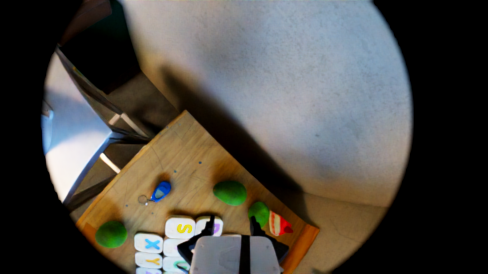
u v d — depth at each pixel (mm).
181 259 259
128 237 237
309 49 201
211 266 95
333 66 190
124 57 839
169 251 256
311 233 419
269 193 430
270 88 330
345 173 332
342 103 221
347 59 165
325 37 168
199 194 343
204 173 362
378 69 134
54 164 181
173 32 416
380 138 190
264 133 502
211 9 263
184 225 293
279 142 476
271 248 121
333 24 146
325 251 317
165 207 301
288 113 347
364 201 333
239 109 501
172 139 347
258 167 844
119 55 779
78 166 217
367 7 93
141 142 643
